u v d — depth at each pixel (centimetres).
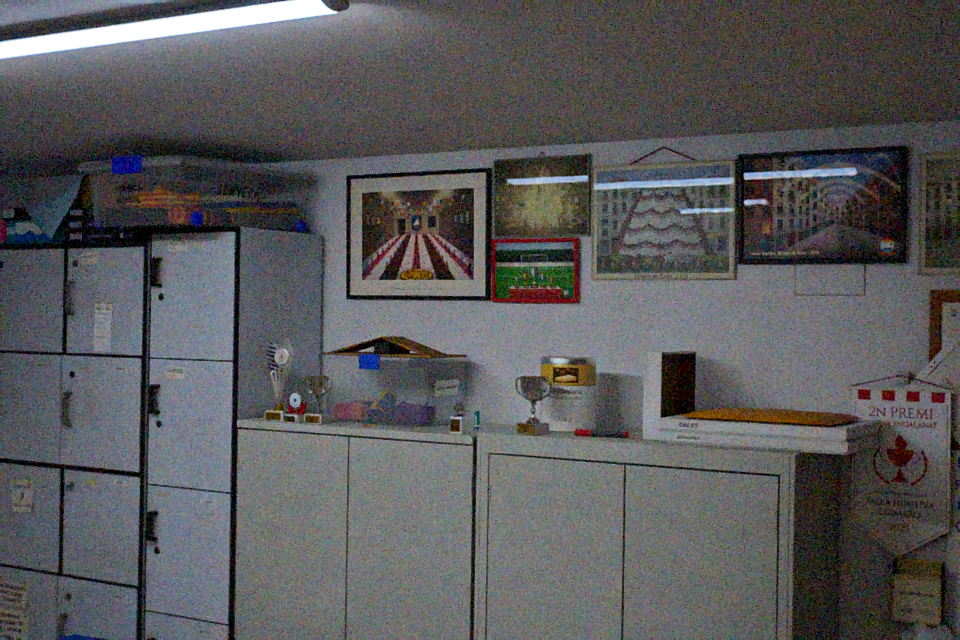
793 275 328.7
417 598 336.3
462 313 379.3
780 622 286.8
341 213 402.4
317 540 353.3
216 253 374.1
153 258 383.7
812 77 258.7
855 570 319.8
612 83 268.7
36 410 412.5
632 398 351.1
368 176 394.0
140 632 388.4
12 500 418.5
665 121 318.1
